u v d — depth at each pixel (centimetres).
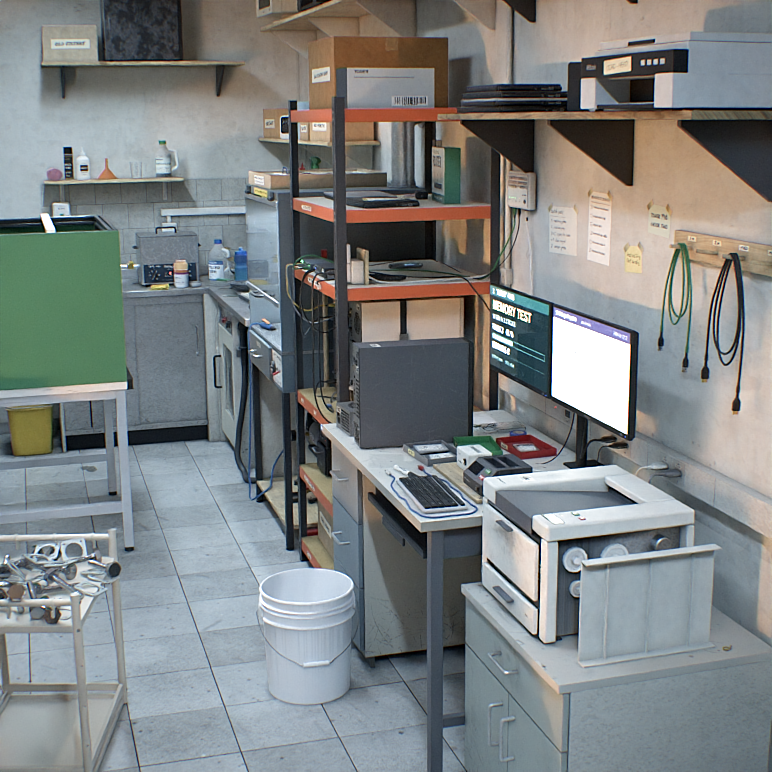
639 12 329.2
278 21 636.6
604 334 323.5
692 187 309.9
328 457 484.1
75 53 668.7
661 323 316.9
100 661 417.4
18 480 629.9
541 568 284.9
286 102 732.6
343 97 405.3
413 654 421.5
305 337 507.2
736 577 302.6
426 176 495.7
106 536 374.0
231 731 368.8
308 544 502.8
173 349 690.0
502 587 306.5
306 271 467.7
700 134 265.8
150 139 714.3
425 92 426.1
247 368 629.6
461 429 396.9
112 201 714.4
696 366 314.5
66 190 705.6
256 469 586.9
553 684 269.3
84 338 499.1
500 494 307.5
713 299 293.0
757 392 288.3
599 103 288.1
